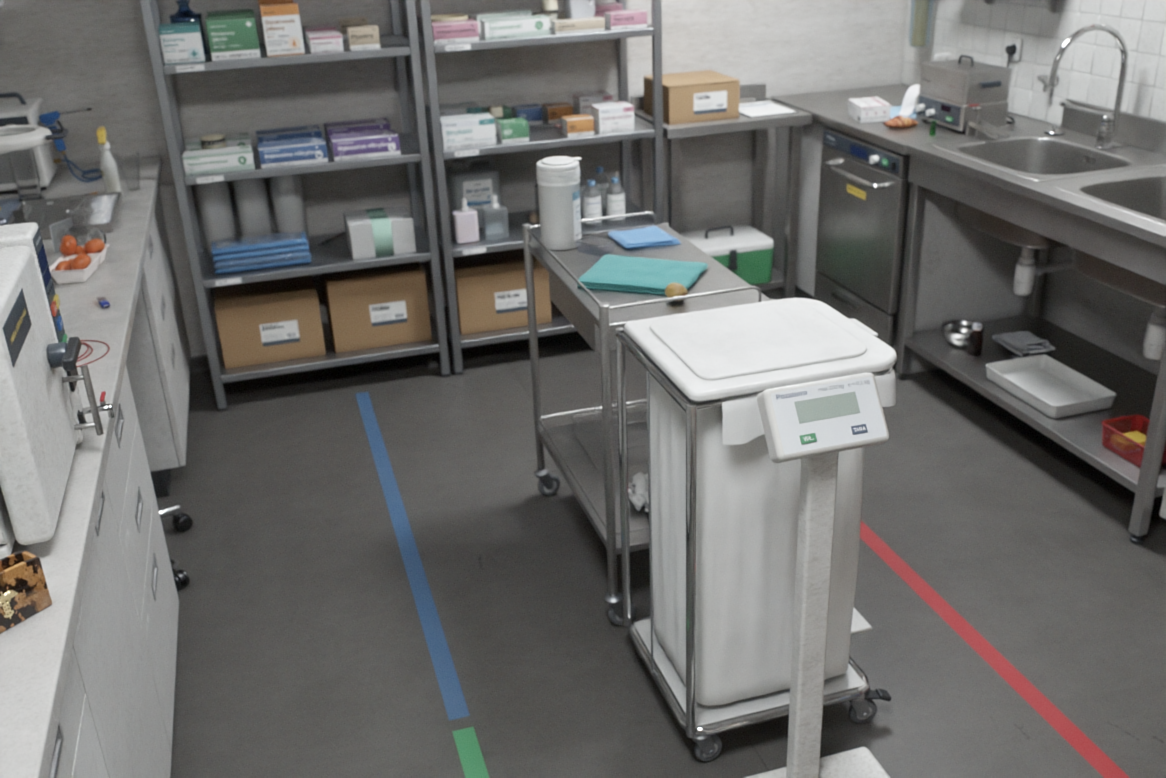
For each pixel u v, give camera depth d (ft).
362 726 8.632
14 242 5.981
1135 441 10.865
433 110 13.351
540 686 8.978
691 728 7.856
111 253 10.194
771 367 7.090
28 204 11.686
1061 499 11.296
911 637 9.365
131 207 11.694
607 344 8.552
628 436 11.212
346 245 14.468
